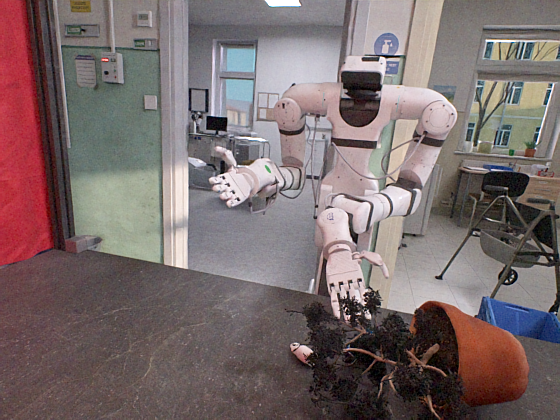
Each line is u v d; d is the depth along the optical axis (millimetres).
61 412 458
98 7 2027
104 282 811
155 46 1982
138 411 468
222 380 535
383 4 1639
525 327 1807
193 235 3329
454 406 384
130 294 767
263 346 624
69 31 2110
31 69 860
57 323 645
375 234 1915
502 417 509
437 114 967
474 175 4777
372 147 1056
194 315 704
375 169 1831
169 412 470
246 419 469
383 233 1890
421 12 1597
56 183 917
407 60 1658
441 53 4645
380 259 717
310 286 1459
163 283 829
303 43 7212
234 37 7559
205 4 6305
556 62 4500
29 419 445
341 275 728
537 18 4292
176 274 881
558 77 4513
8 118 812
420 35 1620
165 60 1983
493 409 522
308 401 507
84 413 459
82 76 2165
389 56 1684
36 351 568
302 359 577
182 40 2018
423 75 1804
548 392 569
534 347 691
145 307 720
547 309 2404
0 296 720
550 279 2949
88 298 738
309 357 533
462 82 4662
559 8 4215
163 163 2150
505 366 462
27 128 872
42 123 882
